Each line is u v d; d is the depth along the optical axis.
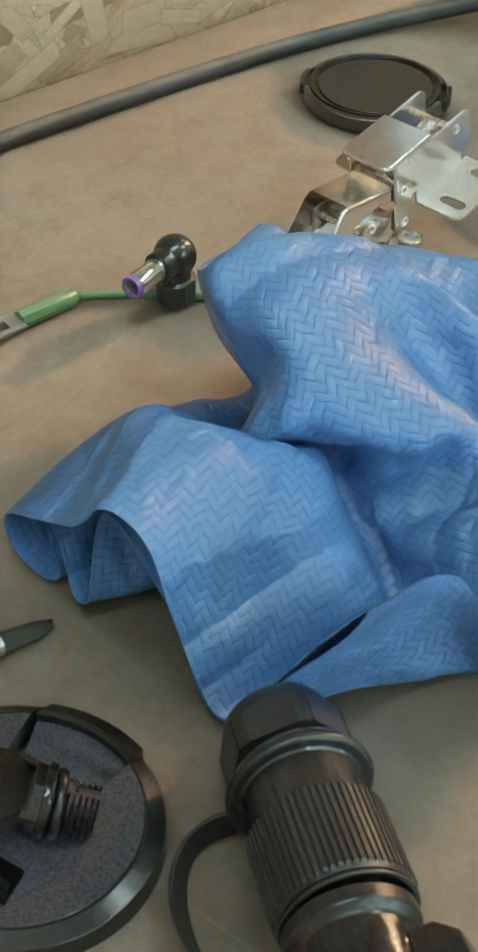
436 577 0.353
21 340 0.511
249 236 0.467
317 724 0.334
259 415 0.402
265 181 0.599
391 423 0.391
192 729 0.368
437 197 0.547
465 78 0.674
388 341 0.407
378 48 0.700
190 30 0.717
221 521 0.373
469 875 0.328
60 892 0.317
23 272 0.546
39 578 0.415
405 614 0.357
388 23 0.708
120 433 0.401
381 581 0.404
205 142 0.626
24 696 0.378
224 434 0.386
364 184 0.535
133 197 0.590
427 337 0.417
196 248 0.559
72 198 0.589
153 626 0.399
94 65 0.688
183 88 0.664
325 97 0.643
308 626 0.380
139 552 0.377
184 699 0.377
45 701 0.376
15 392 0.487
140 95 0.650
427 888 0.326
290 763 0.323
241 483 0.379
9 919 0.310
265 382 0.412
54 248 0.559
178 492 0.369
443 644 0.370
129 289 0.507
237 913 0.321
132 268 0.548
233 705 0.368
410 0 0.745
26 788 0.329
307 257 0.414
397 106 0.635
